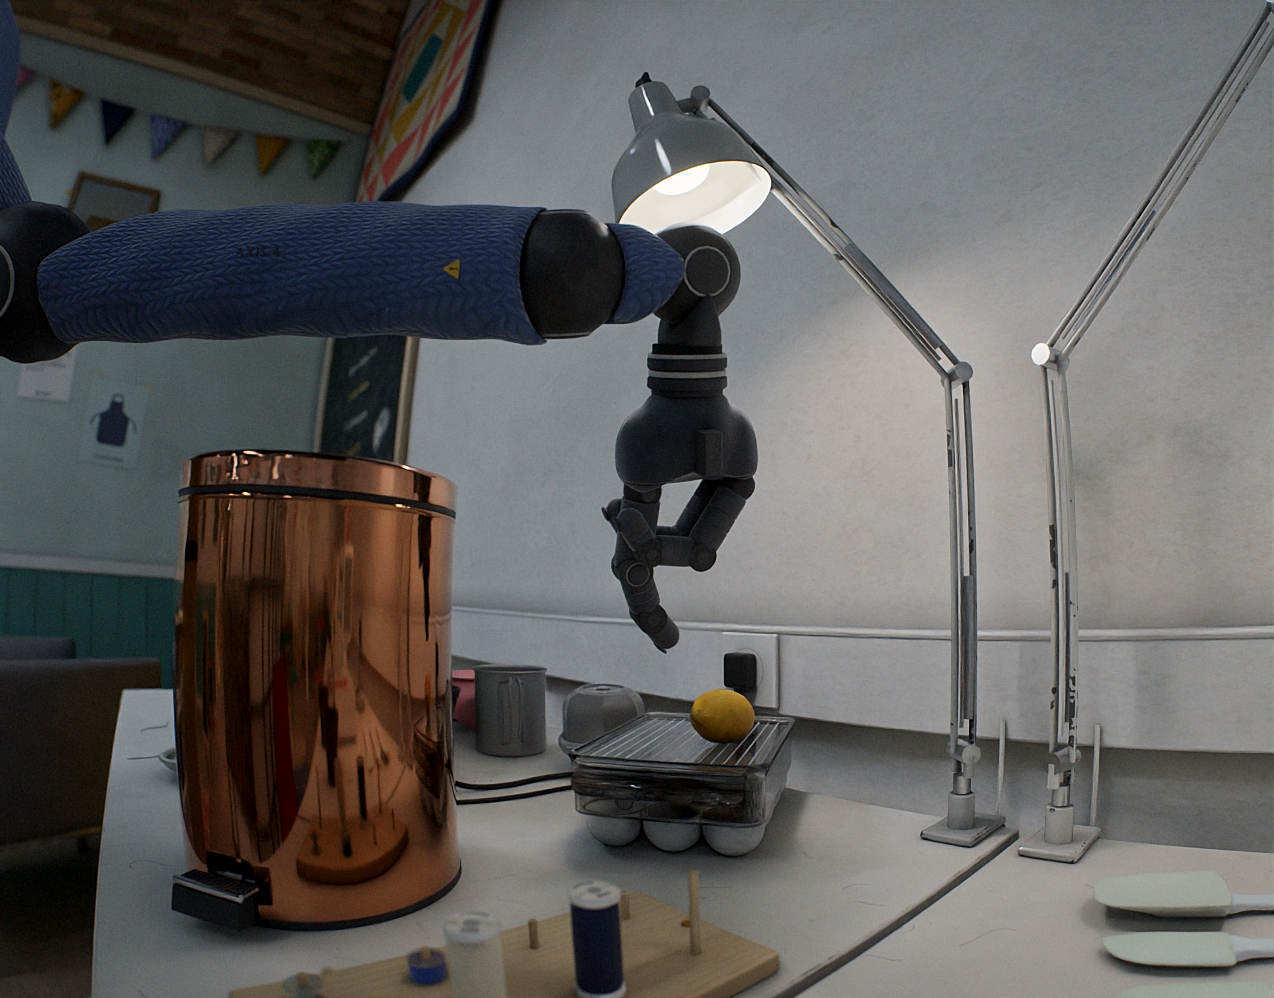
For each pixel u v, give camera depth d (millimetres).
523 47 1613
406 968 284
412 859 380
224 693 326
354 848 348
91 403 1856
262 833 320
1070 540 530
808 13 913
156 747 627
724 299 491
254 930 305
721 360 506
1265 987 250
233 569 335
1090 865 466
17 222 288
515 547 1278
